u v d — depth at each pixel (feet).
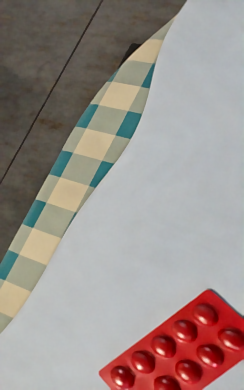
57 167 1.192
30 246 1.141
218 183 1.033
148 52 1.211
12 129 4.865
